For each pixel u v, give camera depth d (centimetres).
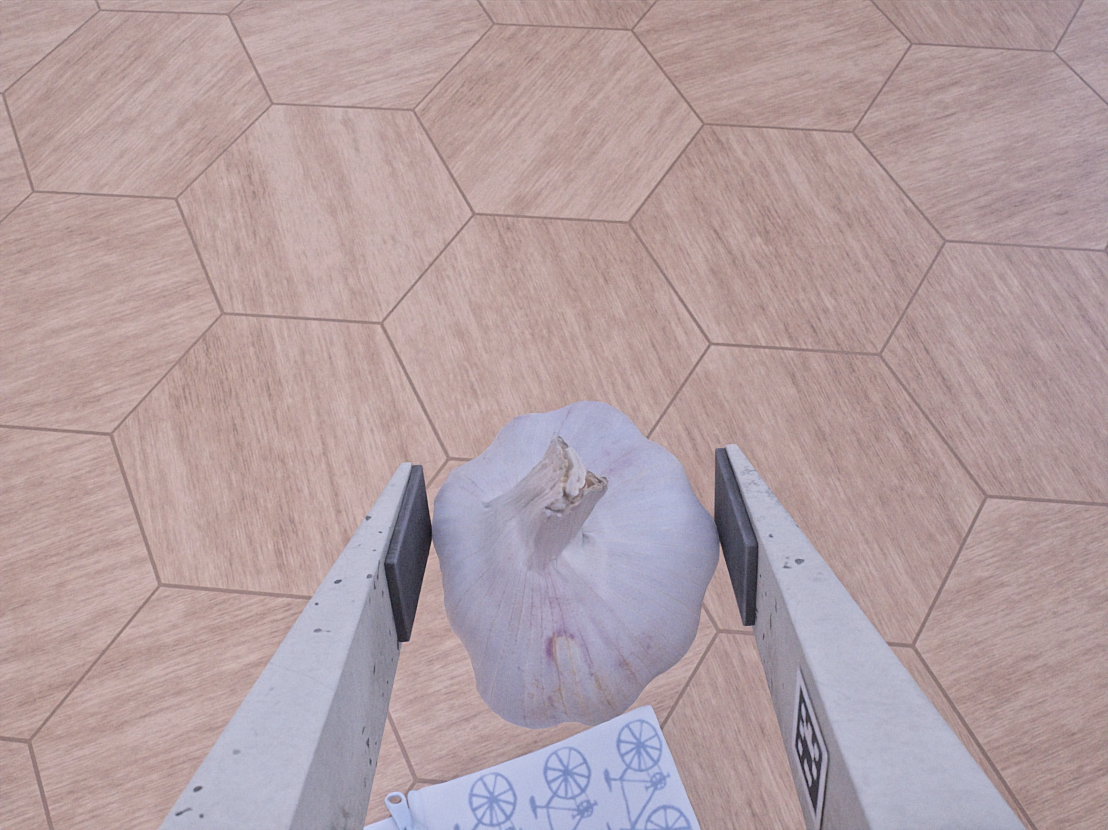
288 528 40.6
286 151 49.7
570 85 51.2
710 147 49.1
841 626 11.8
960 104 50.0
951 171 48.1
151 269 46.7
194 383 43.8
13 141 50.6
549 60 52.1
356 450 42.1
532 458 16.1
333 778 11.1
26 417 43.2
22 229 48.0
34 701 37.6
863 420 42.1
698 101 50.5
